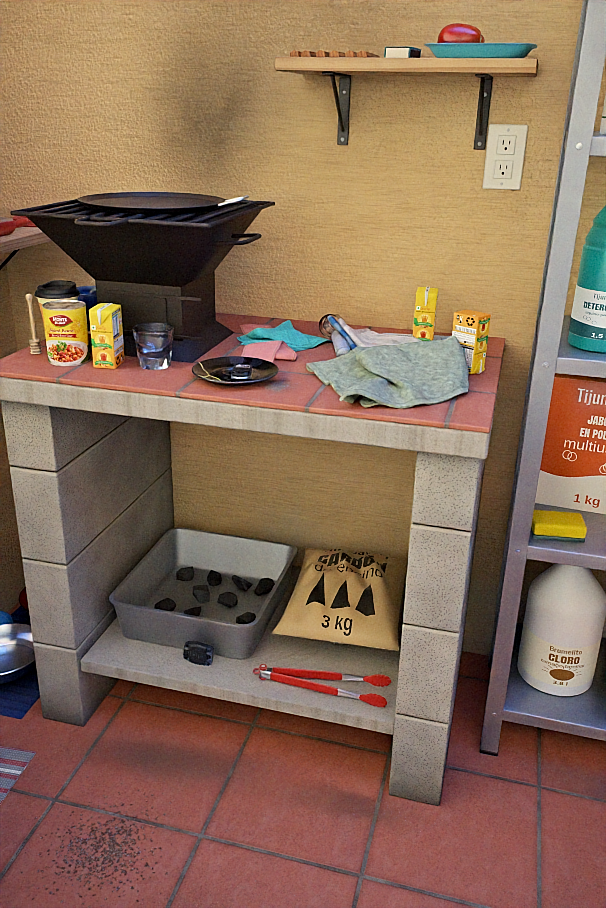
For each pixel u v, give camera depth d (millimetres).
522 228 1607
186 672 1656
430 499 1324
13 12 1709
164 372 1426
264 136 1670
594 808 1578
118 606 1709
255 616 1796
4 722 1756
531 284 1643
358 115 1607
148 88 1695
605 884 1426
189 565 2024
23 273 1939
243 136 1681
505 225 1613
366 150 1628
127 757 1669
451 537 1340
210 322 1627
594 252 1331
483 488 1840
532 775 1650
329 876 1425
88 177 1804
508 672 1607
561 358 1351
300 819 1535
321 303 1773
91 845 1472
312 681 1638
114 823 1518
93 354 1428
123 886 1399
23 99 1775
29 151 1817
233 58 1628
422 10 1509
